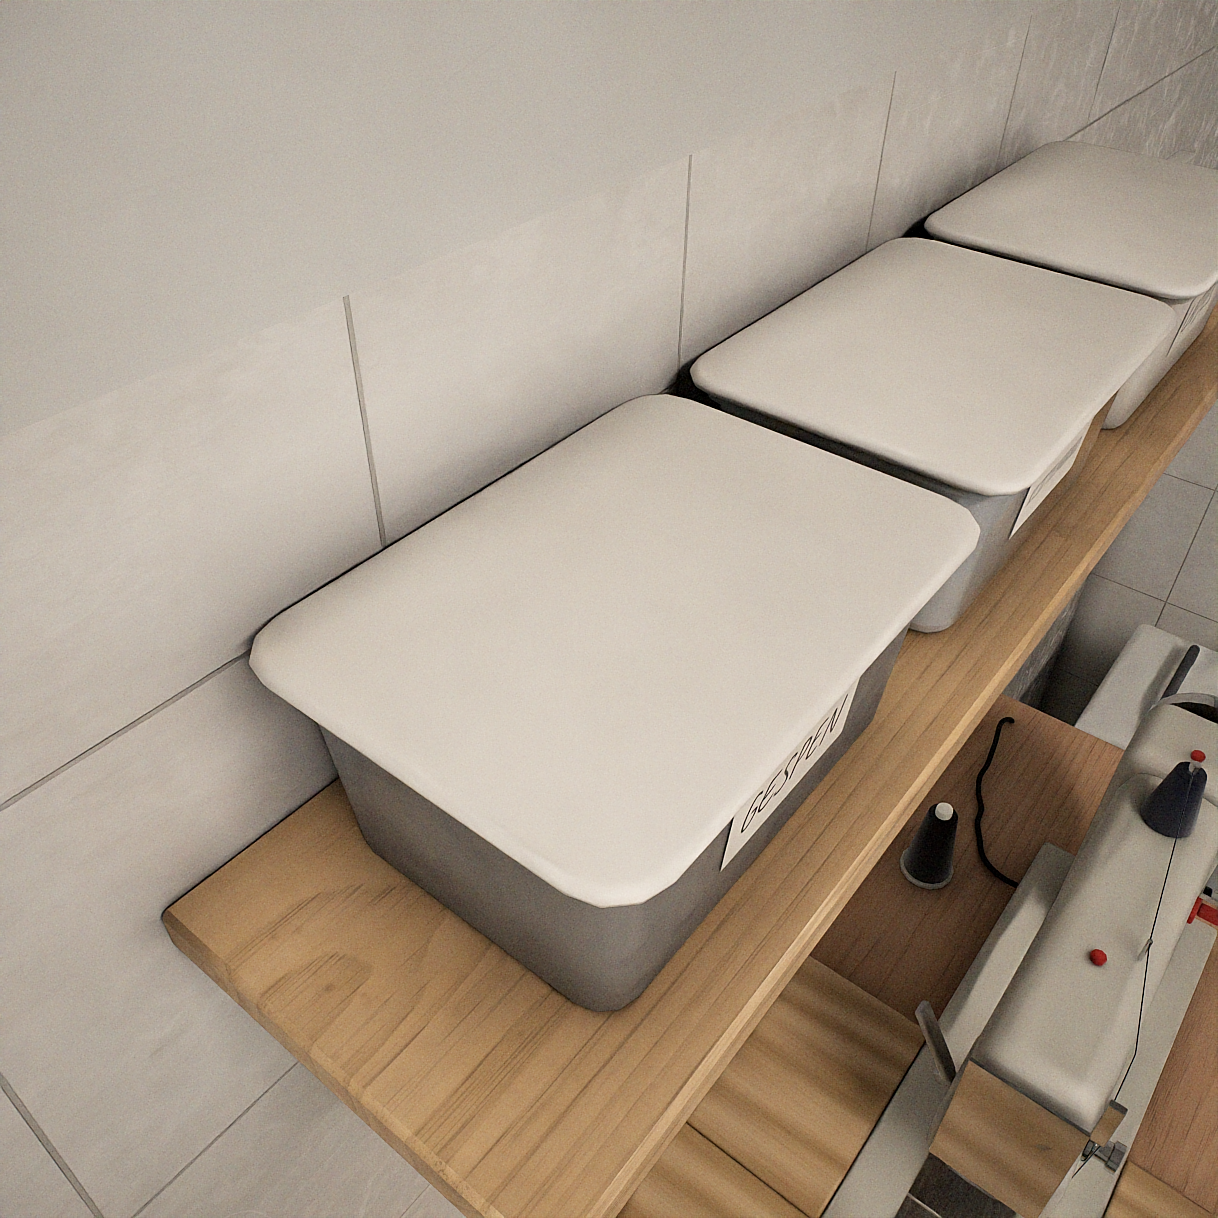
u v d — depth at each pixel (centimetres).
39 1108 40.1
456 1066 36.1
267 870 42.1
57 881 36.4
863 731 48.3
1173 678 170.9
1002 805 130.2
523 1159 33.8
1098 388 51.1
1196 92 118.6
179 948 41.4
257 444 35.5
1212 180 75.0
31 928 36.3
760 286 58.2
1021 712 142.6
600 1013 37.6
